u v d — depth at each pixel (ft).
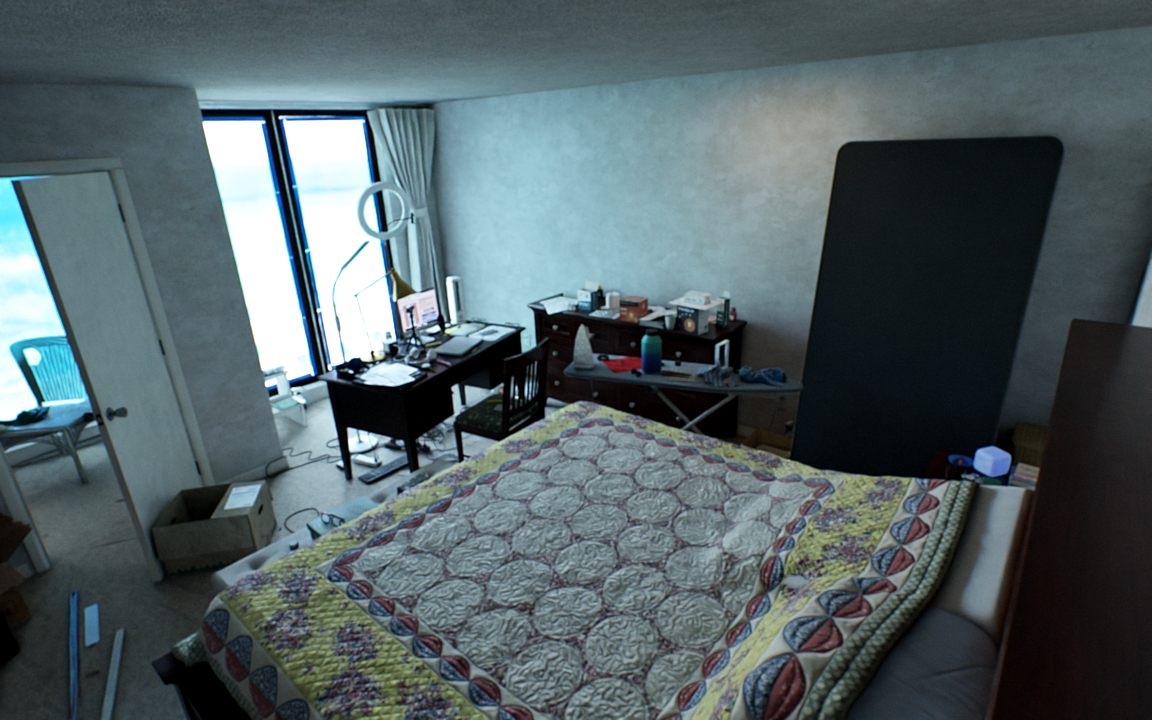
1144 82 8.447
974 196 9.456
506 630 5.529
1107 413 4.236
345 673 5.145
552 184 15.908
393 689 4.972
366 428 12.417
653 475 7.958
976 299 9.634
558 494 7.590
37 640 9.169
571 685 4.947
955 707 3.819
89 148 10.080
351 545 6.800
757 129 12.067
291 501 12.509
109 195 10.264
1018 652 2.370
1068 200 9.341
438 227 19.503
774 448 13.119
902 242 10.188
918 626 4.567
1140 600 2.598
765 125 11.943
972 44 9.470
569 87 14.394
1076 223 9.360
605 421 9.500
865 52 9.926
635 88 13.530
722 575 6.041
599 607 5.746
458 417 12.585
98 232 9.749
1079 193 9.234
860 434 11.075
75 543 11.440
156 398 10.995
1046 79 9.092
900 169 10.052
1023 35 8.688
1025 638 2.432
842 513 6.471
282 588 6.178
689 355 12.931
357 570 6.389
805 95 11.312
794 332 12.825
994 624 4.603
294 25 5.827
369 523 7.178
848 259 10.774
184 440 11.948
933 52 9.877
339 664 5.230
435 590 6.069
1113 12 7.054
